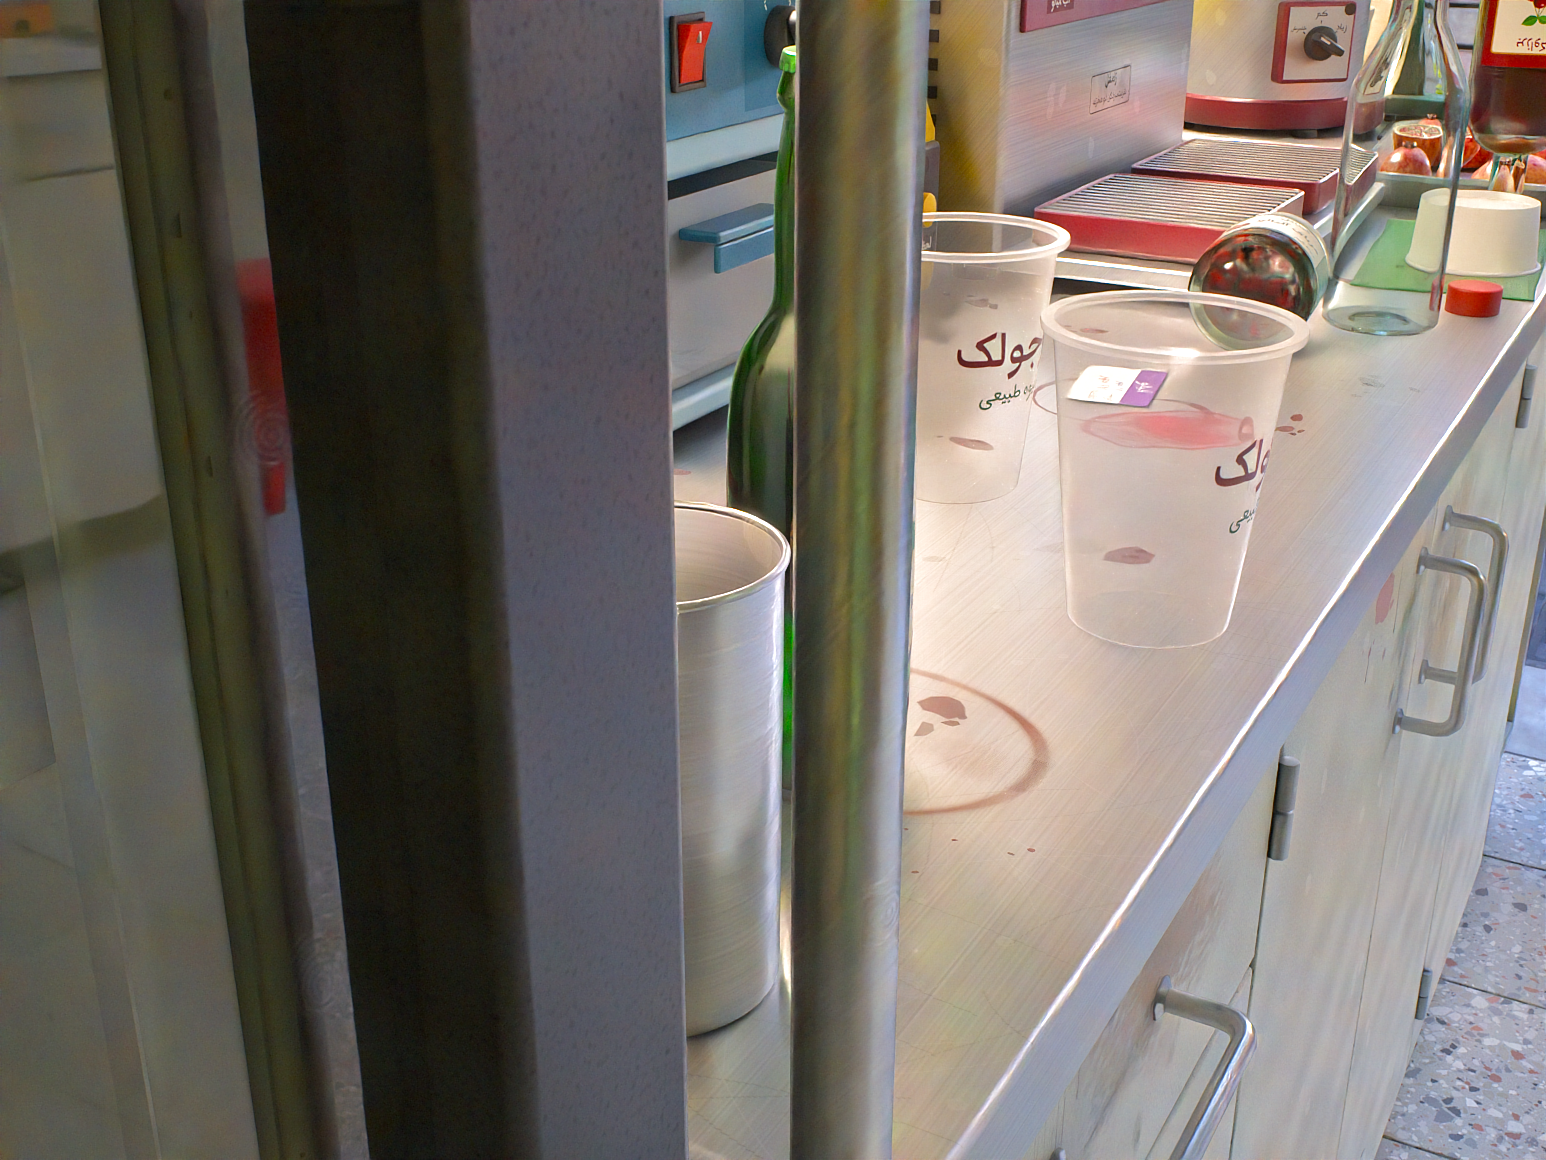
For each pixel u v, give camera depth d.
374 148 0.217
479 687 0.241
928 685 0.621
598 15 0.231
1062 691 0.617
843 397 0.216
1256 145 1.432
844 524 0.223
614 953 0.282
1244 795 0.604
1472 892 2.129
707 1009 0.434
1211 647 0.651
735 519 0.443
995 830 0.530
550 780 0.256
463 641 0.239
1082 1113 0.592
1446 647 1.277
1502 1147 1.710
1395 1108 1.763
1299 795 0.848
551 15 0.222
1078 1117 0.588
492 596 0.236
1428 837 1.423
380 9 0.210
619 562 0.261
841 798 0.238
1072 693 0.616
